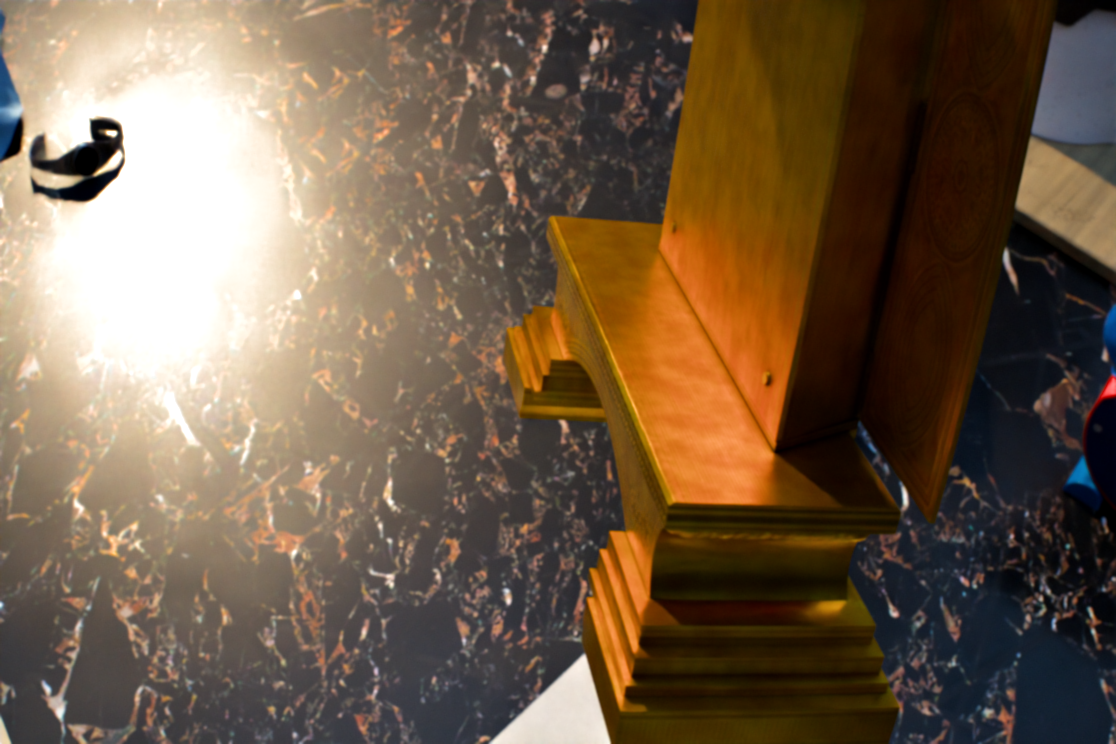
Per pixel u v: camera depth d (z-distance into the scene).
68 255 0.851
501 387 0.816
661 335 0.352
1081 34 0.943
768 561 0.305
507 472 0.779
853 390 0.315
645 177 0.941
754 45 0.329
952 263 0.275
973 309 0.265
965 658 0.727
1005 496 0.799
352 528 0.746
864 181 0.288
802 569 0.307
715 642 0.296
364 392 0.805
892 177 0.294
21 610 0.692
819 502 0.288
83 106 0.941
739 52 0.340
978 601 0.751
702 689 0.292
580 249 0.397
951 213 0.276
